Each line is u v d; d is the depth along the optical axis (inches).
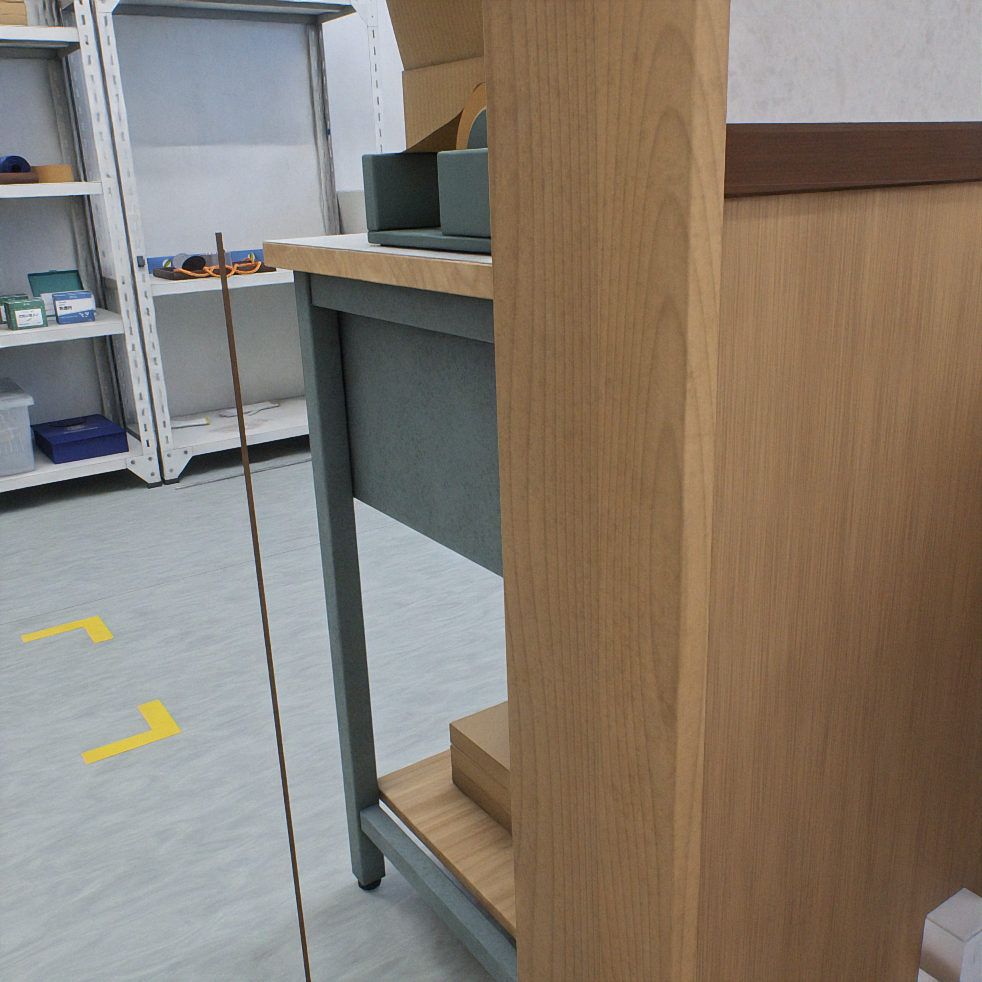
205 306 137.63
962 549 23.72
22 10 102.36
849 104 17.61
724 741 20.04
